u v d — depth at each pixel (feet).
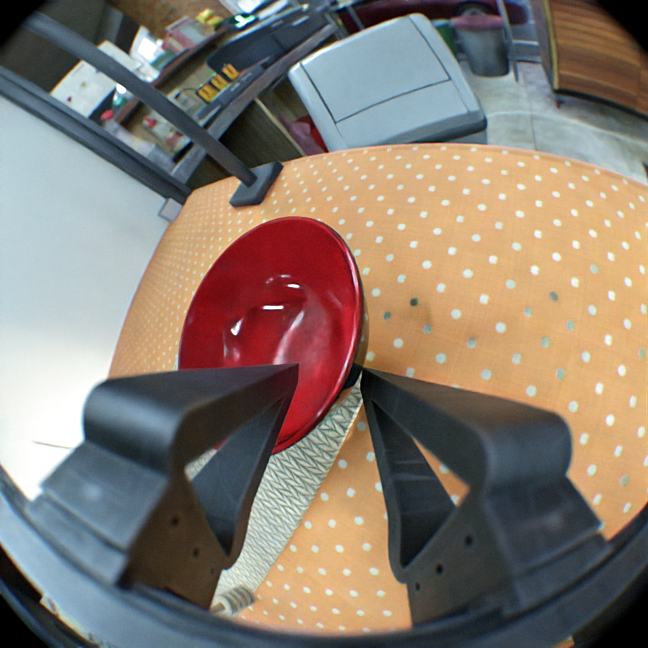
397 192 0.528
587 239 0.269
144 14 2.516
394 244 0.490
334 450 0.409
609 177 0.236
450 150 0.482
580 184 0.284
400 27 0.822
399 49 0.934
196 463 0.588
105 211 1.128
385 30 0.866
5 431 0.691
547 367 0.277
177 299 0.966
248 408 0.170
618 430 0.171
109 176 1.060
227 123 1.703
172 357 0.842
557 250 0.304
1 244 0.599
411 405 0.169
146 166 1.146
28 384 0.888
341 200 0.616
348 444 0.412
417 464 0.199
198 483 0.169
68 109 0.575
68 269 1.038
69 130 0.654
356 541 0.335
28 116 0.410
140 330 1.156
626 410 0.171
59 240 0.937
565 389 0.250
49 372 1.026
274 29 1.500
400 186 0.529
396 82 1.085
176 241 1.245
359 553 0.323
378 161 0.595
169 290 1.056
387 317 0.451
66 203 0.897
